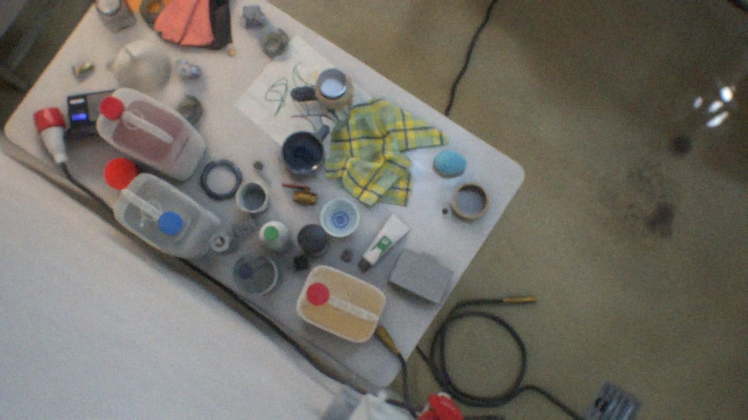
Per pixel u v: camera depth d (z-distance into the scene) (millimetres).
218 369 1061
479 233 1926
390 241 1893
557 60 2762
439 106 2744
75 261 1153
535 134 2735
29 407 526
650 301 2677
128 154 1770
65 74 1964
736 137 2736
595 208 2709
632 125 2739
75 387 623
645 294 2680
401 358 1878
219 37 1961
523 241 2697
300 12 2777
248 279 1596
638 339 2664
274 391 1173
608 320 2670
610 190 2716
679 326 2669
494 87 2752
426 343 2661
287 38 1975
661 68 2760
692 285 2683
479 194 1936
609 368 2654
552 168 2723
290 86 1962
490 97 2748
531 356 2657
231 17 1980
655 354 2659
